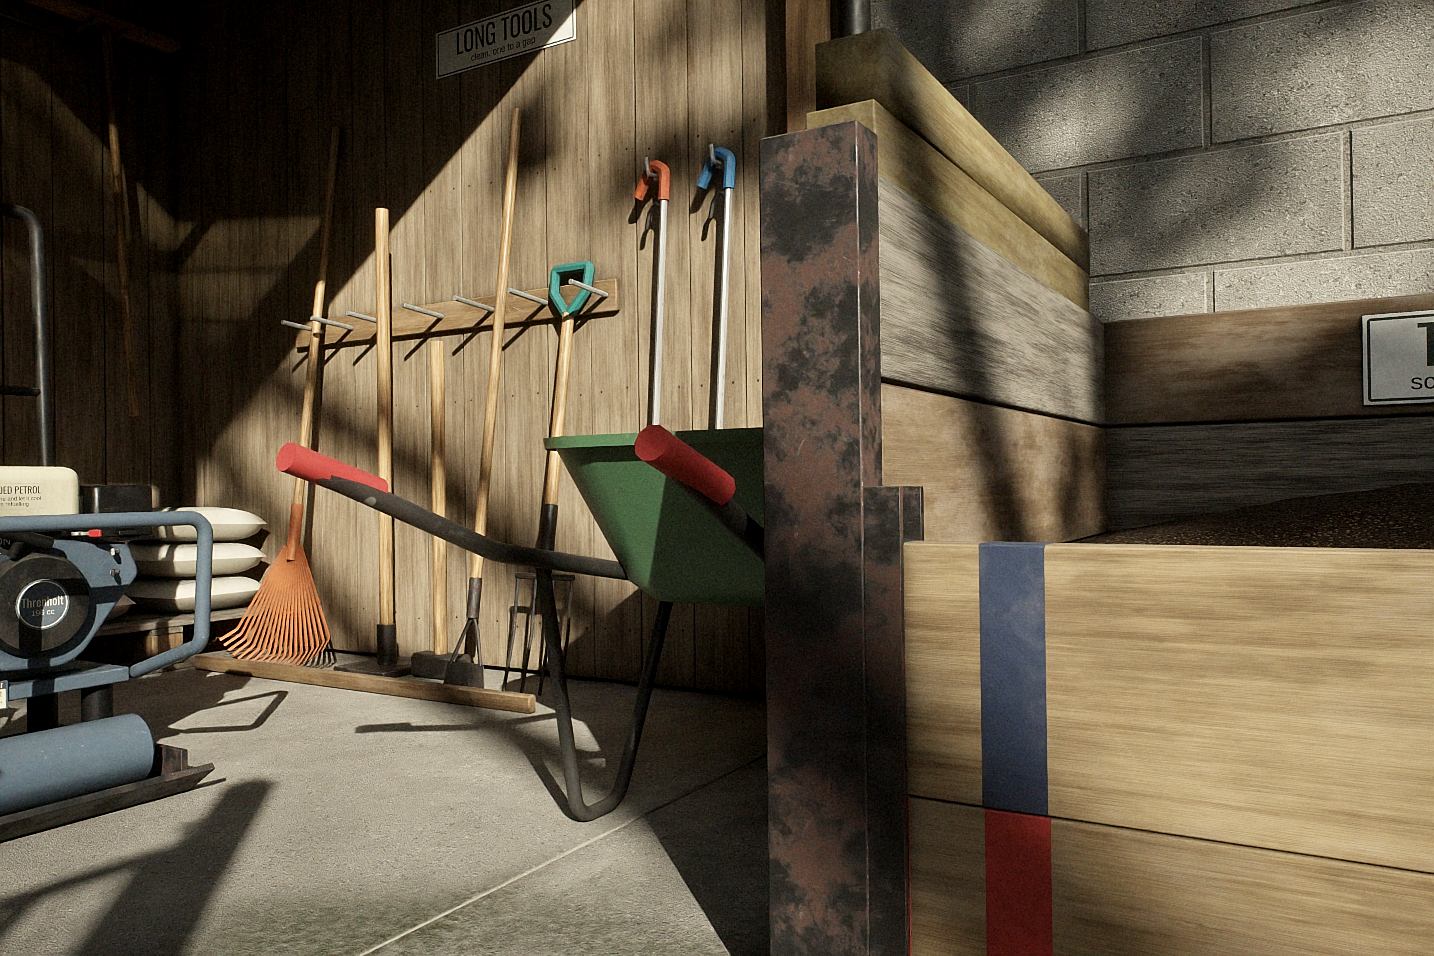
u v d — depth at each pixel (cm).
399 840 148.1
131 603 288.6
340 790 173.0
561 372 259.0
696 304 248.6
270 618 316.9
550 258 271.6
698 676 248.5
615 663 261.0
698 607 248.5
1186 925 80.2
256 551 322.7
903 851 90.7
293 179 324.5
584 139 265.8
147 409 347.0
